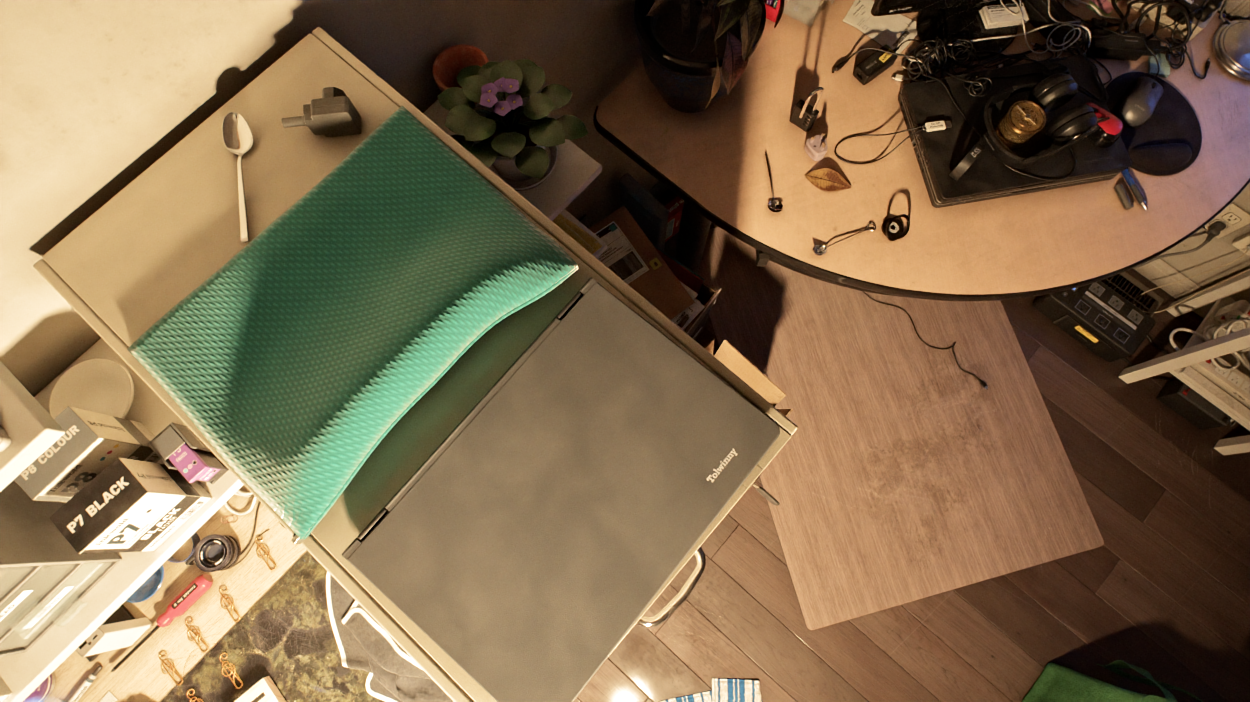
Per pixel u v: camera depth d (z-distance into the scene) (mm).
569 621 551
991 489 1899
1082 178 1284
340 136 690
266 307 636
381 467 605
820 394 1968
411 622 572
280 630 1111
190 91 684
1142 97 1307
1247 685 1774
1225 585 1837
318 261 648
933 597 1828
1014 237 1282
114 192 693
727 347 1583
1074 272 1264
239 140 684
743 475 581
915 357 1996
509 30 1014
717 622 1812
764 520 1880
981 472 1911
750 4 1021
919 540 1864
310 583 1130
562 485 578
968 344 2006
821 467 1915
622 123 1343
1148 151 1311
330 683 1091
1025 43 1392
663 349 609
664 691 1768
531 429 590
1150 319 1927
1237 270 1848
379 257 647
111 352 798
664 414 594
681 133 1338
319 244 651
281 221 655
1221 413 1868
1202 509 1888
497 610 553
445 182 666
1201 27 1360
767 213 1294
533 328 638
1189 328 2024
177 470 740
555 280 617
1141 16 1373
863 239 1281
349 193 663
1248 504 1892
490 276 590
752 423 592
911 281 1259
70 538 642
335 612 1116
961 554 1854
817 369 1987
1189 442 1936
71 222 679
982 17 1381
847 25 1403
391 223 658
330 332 618
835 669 1783
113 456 701
